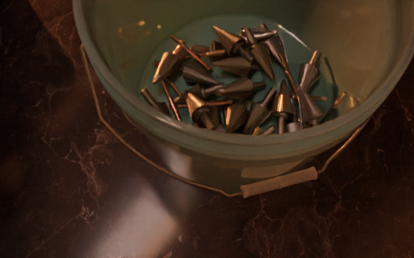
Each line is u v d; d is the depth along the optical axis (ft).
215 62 2.230
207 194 2.172
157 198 2.166
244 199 2.164
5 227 2.117
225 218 2.137
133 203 2.158
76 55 2.400
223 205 2.156
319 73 2.250
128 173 2.203
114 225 2.125
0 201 2.157
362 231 2.113
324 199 2.162
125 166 2.214
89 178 2.195
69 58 2.395
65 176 2.198
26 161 2.220
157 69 2.226
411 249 2.083
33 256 2.076
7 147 2.242
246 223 2.129
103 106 2.310
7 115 2.296
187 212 2.145
